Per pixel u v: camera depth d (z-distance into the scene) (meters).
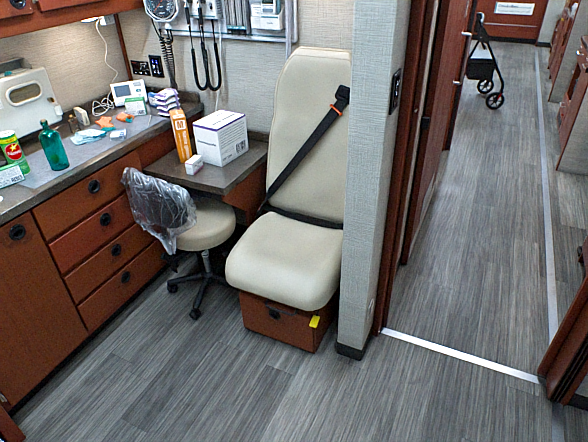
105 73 2.347
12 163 1.650
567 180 3.326
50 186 1.614
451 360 1.962
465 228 2.826
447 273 2.462
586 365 1.595
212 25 2.020
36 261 1.641
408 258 2.536
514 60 6.442
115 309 2.144
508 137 4.041
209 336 2.123
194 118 2.382
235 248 1.939
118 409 1.798
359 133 1.345
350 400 1.809
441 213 2.983
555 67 5.073
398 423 1.716
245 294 1.990
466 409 1.756
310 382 1.889
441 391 1.830
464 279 2.415
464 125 4.311
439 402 1.787
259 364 1.976
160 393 1.859
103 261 1.968
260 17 1.861
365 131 1.332
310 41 1.915
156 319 2.225
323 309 1.967
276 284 1.794
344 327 1.891
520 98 4.972
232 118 2.072
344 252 1.648
